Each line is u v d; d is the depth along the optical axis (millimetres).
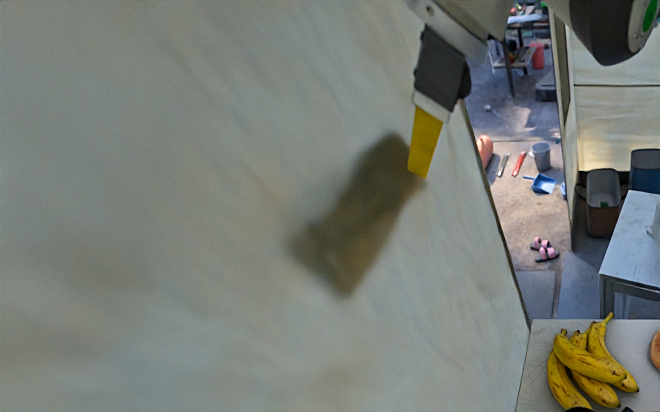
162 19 158
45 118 127
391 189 331
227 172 189
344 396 266
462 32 233
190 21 168
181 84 166
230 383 190
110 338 140
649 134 2308
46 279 124
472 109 3920
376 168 310
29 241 122
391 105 326
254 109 200
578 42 1892
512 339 748
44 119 126
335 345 261
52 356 125
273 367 215
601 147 2415
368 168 299
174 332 163
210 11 177
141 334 150
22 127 121
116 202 146
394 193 335
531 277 1961
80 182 136
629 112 2203
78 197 135
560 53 1515
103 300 138
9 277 116
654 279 721
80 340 132
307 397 236
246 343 199
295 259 225
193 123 173
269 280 210
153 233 157
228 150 189
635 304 1797
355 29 277
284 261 217
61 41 130
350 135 279
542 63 4928
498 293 645
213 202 182
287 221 219
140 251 152
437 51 227
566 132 1739
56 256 128
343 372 266
